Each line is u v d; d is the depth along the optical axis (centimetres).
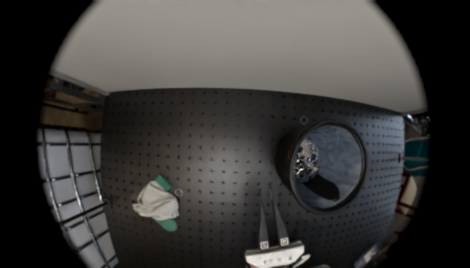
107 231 76.8
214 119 62.9
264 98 63.2
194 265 60.3
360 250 59.8
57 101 67.9
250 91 63.3
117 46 28.6
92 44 24.4
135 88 61.9
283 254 24.9
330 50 29.4
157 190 58.5
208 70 46.8
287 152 40.8
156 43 30.6
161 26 24.7
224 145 62.5
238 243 60.8
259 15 22.4
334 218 61.0
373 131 62.5
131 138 62.7
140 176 62.1
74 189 61.3
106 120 63.1
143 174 62.1
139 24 22.8
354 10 15.3
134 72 45.3
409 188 89.4
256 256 25.3
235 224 61.2
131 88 61.4
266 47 32.7
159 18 22.3
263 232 28.0
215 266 60.3
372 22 15.8
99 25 19.0
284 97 63.2
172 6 19.7
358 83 43.2
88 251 52.4
